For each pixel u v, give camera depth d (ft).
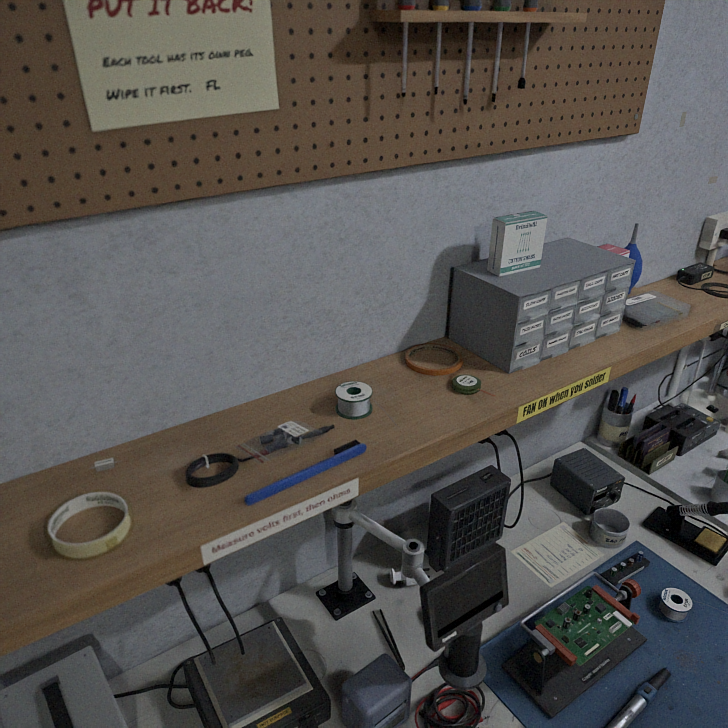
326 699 2.884
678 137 4.010
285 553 3.536
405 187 2.930
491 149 3.047
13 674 2.824
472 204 3.221
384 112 2.619
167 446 2.612
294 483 2.398
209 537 2.166
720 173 4.495
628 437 4.989
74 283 2.260
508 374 3.141
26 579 1.993
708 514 3.830
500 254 3.094
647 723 2.955
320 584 3.702
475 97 2.857
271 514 2.272
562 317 3.198
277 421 2.775
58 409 2.424
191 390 2.733
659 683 3.075
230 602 3.449
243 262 2.615
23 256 2.125
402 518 4.038
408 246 3.094
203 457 2.474
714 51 3.847
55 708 2.471
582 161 3.570
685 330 3.590
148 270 2.397
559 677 3.138
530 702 3.053
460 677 2.723
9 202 1.975
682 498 4.373
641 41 3.333
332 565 3.829
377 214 2.904
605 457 4.765
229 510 2.280
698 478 4.549
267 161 2.416
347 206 2.791
